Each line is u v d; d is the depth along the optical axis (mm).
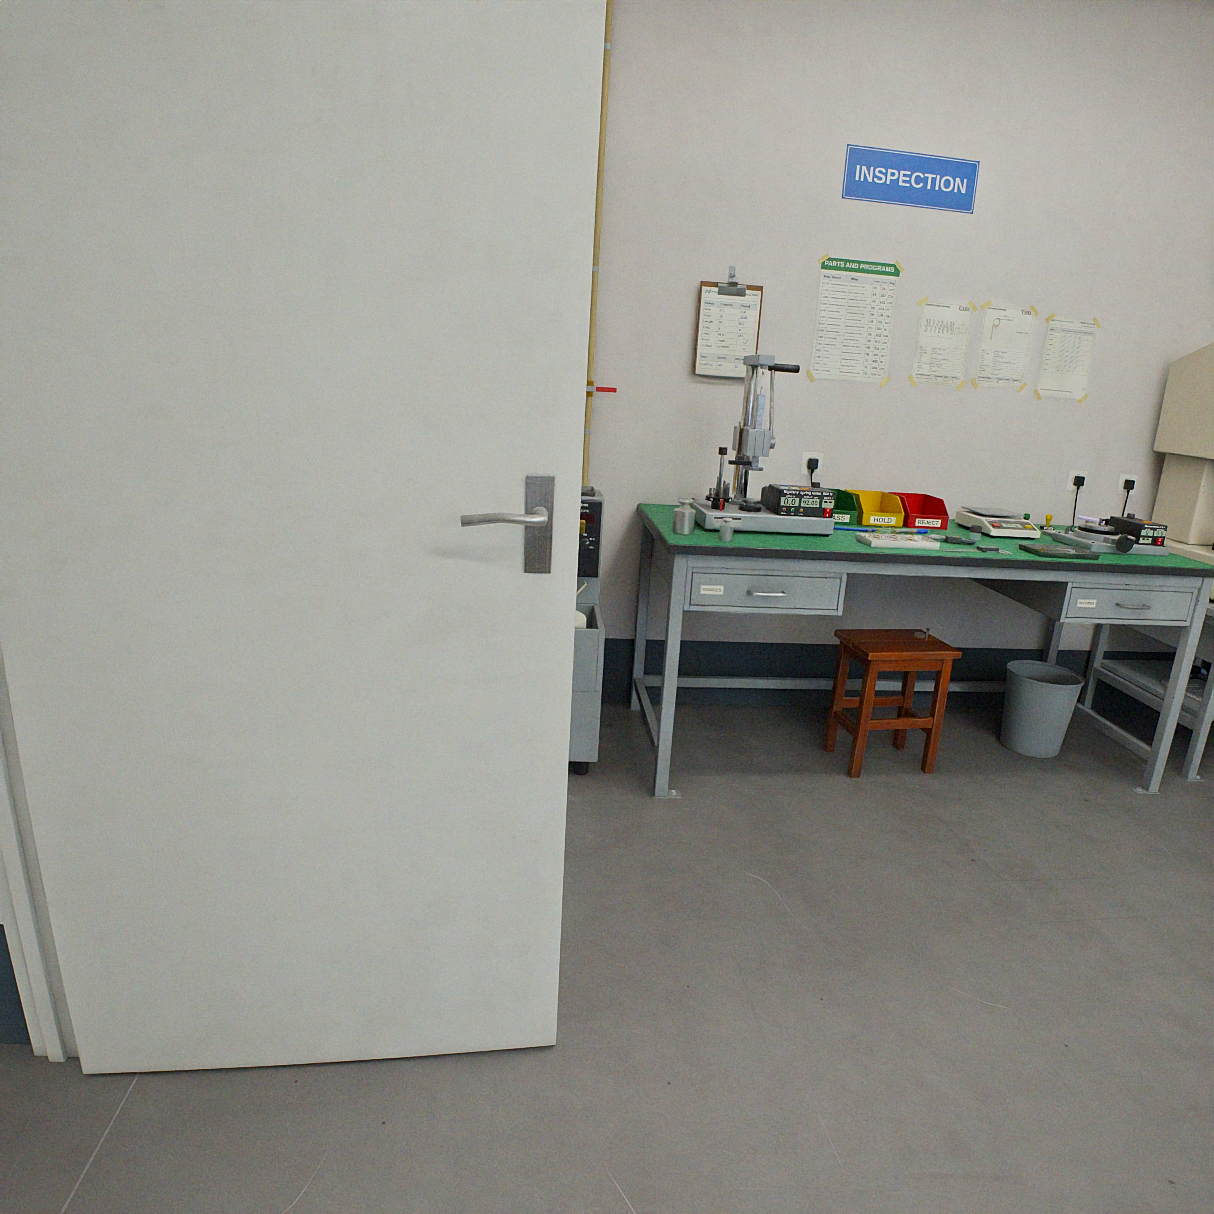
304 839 1255
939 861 2151
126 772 1173
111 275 992
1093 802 2522
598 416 2815
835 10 2523
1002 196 2736
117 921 1235
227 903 1261
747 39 2525
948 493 3016
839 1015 1582
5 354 993
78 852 1192
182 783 1194
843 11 2526
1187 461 2887
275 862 1257
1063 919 1917
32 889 1244
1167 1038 1536
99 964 1250
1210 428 2712
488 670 1235
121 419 1042
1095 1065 1467
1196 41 2643
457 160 1032
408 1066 1397
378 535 1148
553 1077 1397
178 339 1029
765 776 2591
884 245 2746
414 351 1089
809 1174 1234
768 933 1824
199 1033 1318
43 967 1274
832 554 2237
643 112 2559
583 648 2384
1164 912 1954
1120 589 2394
